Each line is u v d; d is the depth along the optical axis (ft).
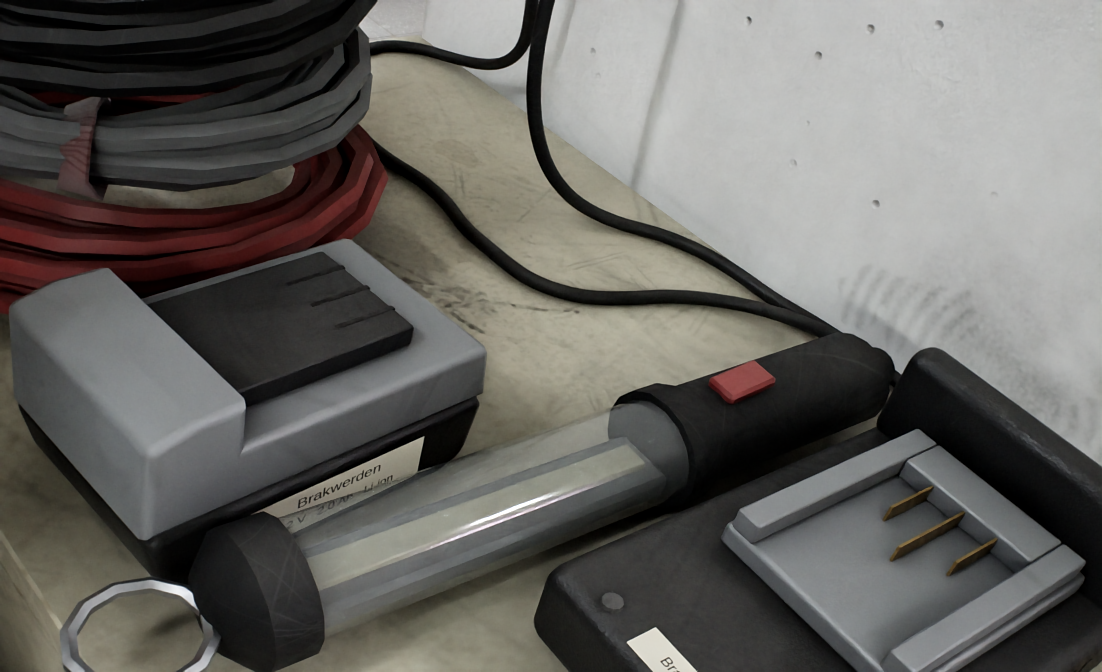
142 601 1.056
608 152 1.903
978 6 1.372
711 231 1.791
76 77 1.115
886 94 1.497
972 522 1.142
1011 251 1.436
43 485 1.136
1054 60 1.326
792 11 1.562
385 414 1.121
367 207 1.435
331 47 1.242
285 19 1.176
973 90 1.408
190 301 1.102
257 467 1.032
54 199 1.271
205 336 1.067
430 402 1.164
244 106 1.237
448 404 1.190
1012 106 1.379
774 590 1.071
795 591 1.051
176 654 1.021
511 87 2.031
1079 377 1.422
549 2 1.502
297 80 1.335
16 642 1.175
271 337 1.085
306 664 1.040
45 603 1.036
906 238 1.540
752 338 1.576
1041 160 1.373
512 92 2.033
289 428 1.037
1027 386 1.477
